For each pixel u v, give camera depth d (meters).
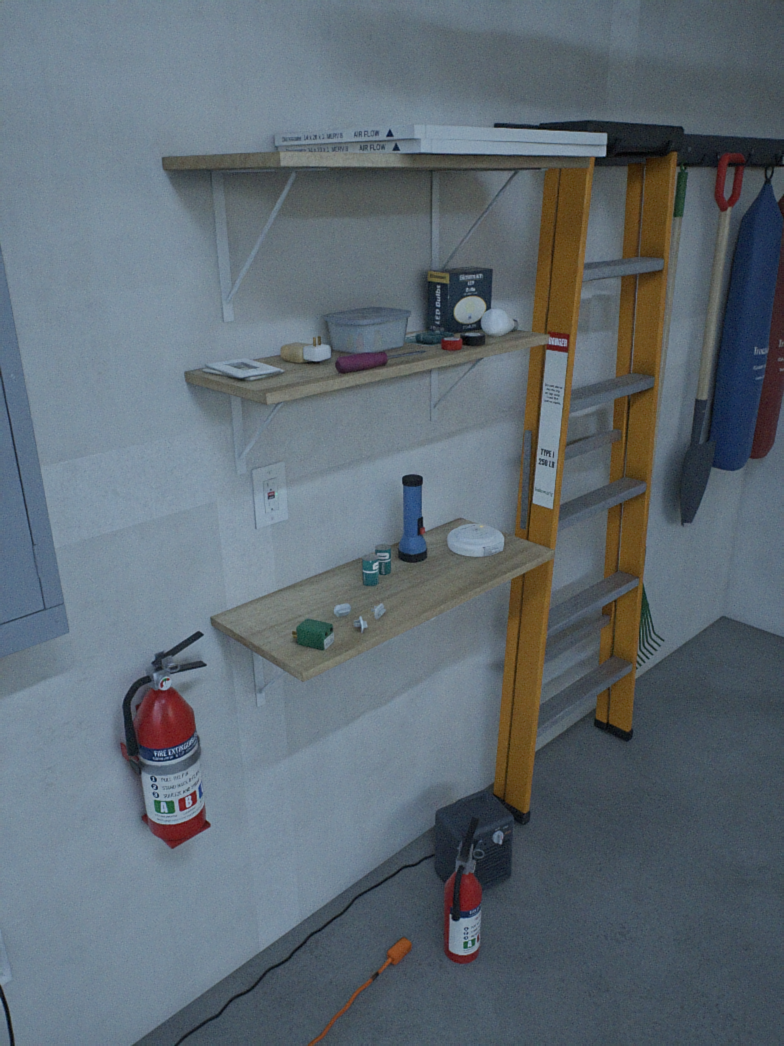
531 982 1.932
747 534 3.361
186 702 1.549
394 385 1.829
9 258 1.216
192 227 1.402
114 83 1.254
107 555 1.452
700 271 2.636
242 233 1.470
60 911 1.580
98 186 1.277
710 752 2.698
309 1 1.443
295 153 1.145
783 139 2.761
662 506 2.881
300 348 1.498
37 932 1.556
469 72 1.741
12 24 1.141
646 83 2.179
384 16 1.558
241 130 1.418
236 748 1.785
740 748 2.715
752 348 2.726
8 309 1.122
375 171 1.639
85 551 1.421
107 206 1.294
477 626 2.293
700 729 2.810
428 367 1.540
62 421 1.334
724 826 2.390
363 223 1.652
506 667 2.302
